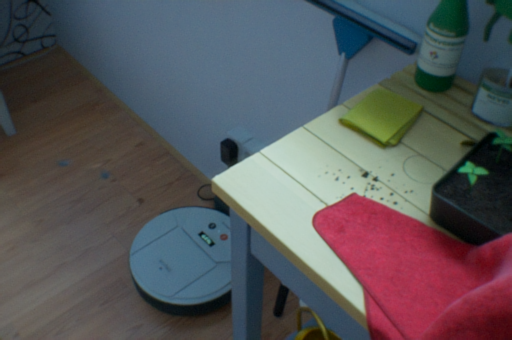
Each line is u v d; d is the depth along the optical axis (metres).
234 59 1.354
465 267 0.580
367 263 0.586
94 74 2.192
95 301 1.463
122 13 1.732
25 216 1.675
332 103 1.038
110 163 1.847
